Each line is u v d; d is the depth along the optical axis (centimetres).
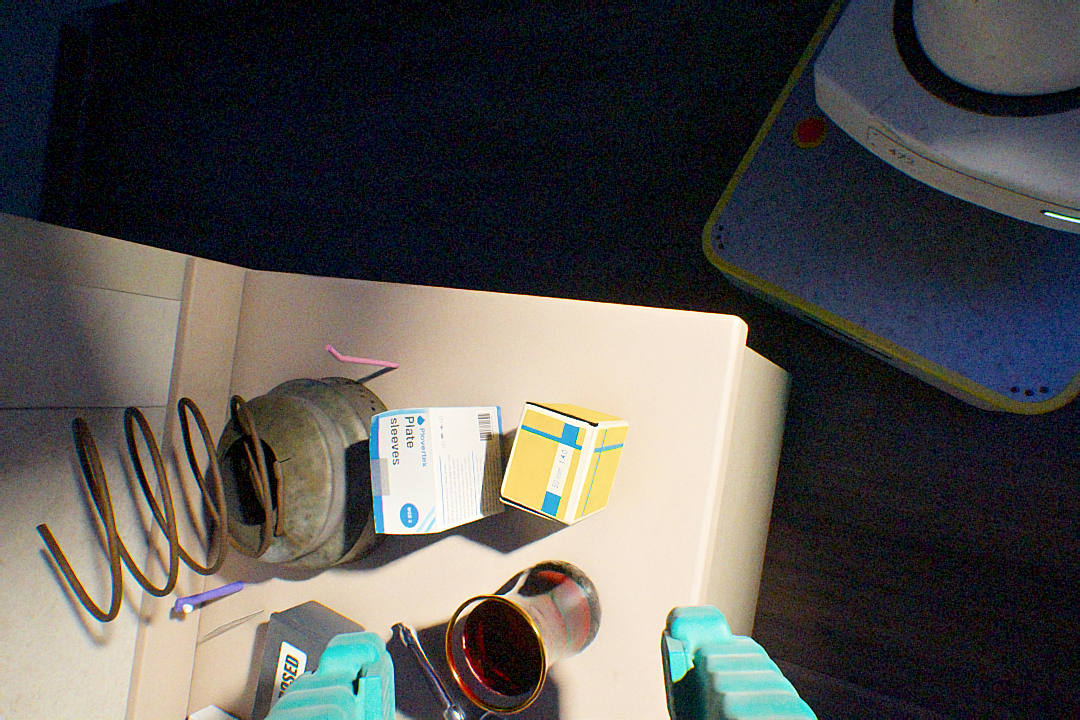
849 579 108.1
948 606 101.6
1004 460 99.1
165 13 206.3
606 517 38.9
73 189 225.7
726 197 93.1
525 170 141.2
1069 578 95.0
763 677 19.4
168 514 35.0
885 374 107.1
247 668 52.9
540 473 34.6
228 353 54.6
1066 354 74.2
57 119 219.4
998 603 98.7
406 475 35.7
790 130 89.3
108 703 51.0
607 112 132.7
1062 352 74.4
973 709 99.5
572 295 134.5
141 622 51.7
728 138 120.9
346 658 23.7
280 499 40.7
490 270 144.2
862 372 108.7
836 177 86.3
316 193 170.8
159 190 203.6
